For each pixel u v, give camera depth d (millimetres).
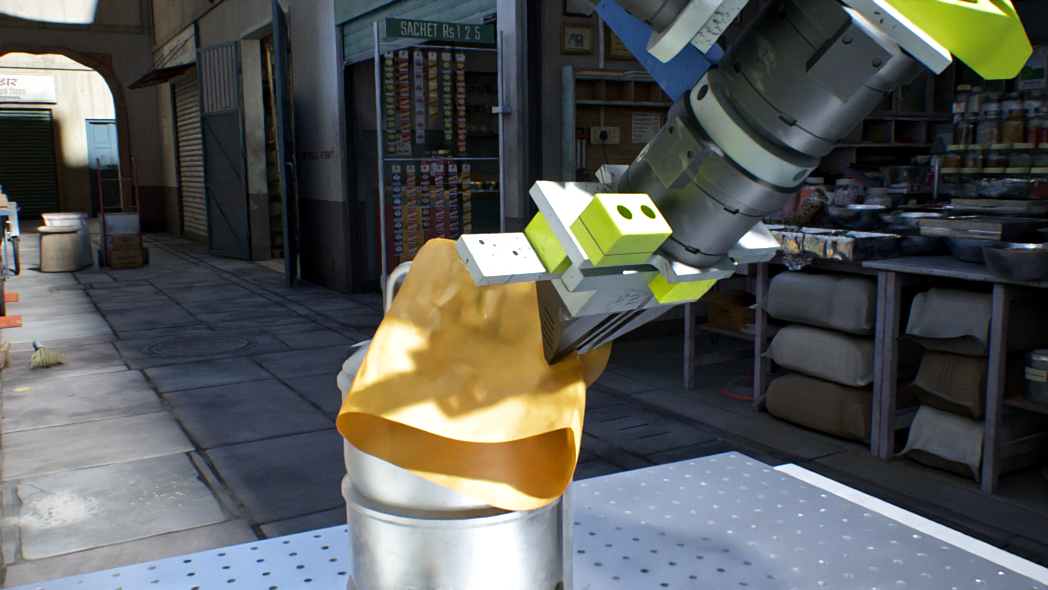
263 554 705
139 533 2576
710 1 306
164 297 7292
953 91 5896
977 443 2861
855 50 301
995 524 2561
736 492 823
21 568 2359
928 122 6070
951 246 3075
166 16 13474
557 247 356
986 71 313
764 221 4028
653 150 356
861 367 3235
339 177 7220
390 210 7002
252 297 7232
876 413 3134
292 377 4463
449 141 4628
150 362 4846
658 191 367
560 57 4786
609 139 4944
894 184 4004
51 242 9049
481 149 7784
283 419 3720
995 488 2790
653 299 414
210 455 3273
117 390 4253
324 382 4349
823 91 321
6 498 2870
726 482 849
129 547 2481
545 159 4813
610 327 432
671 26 319
